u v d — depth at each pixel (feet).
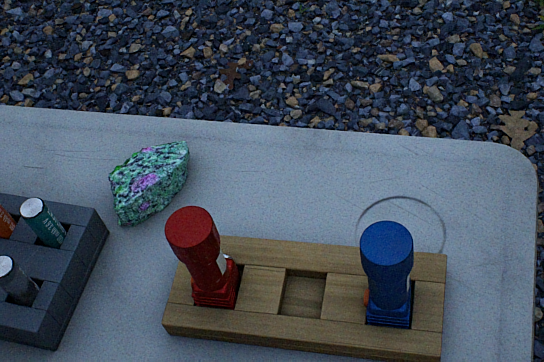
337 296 1.648
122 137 2.113
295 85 5.428
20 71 6.003
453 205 1.810
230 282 1.650
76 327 1.788
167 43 5.904
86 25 6.167
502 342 1.597
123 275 1.850
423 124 4.998
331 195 1.885
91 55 5.968
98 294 1.831
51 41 6.153
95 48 6.018
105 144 2.109
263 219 1.877
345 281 1.666
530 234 1.735
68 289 1.770
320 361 1.640
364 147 1.954
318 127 5.166
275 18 5.851
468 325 1.631
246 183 1.950
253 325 1.640
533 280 1.673
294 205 1.886
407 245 1.375
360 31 5.643
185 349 1.709
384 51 5.490
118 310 1.796
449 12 5.549
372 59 5.448
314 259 1.709
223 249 1.765
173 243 1.462
